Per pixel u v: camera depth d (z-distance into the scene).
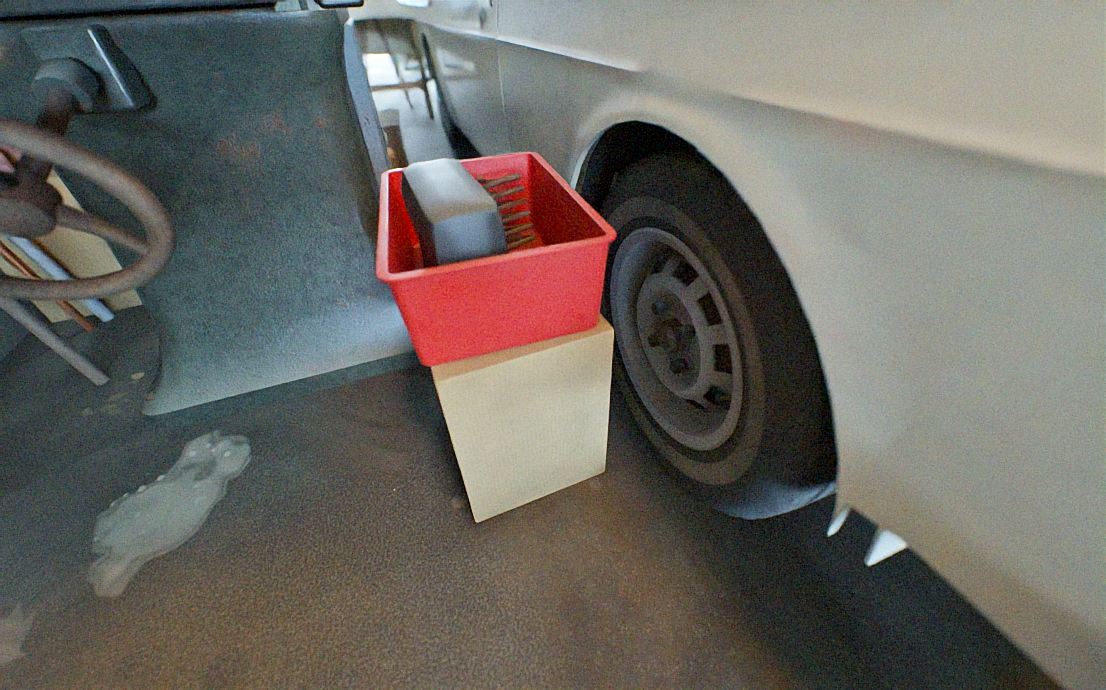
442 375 0.549
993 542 0.293
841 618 0.618
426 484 0.820
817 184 0.336
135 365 1.142
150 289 0.858
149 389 0.978
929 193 0.269
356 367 1.035
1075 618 0.263
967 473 0.294
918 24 0.258
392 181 0.757
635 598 0.650
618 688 0.567
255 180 0.820
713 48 0.406
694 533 0.724
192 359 0.940
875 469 0.353
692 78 0.434
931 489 0.319
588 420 0.710
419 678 0.585
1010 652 0.579
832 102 0.310
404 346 1.061
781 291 0.434
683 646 0.600
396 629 0.632
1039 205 0.226
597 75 0.624
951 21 0.244
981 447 0.281
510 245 0.756
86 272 1.281
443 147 2.717
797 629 0.610
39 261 1.172
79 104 0.549
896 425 0.330
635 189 0.642
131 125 0.714
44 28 0.551
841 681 0.563
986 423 0.275
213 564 0.719
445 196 0.497
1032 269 0.234
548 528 0.742
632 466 0.831
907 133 0.268
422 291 0.483
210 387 0.959
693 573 0.675
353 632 0.632
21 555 0.746
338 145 0.838
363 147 0.939
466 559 0.707
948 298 0.274
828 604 0.633
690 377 0.687
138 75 0.661
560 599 0.654
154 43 0.620
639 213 0.652
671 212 0.566
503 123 1.211
